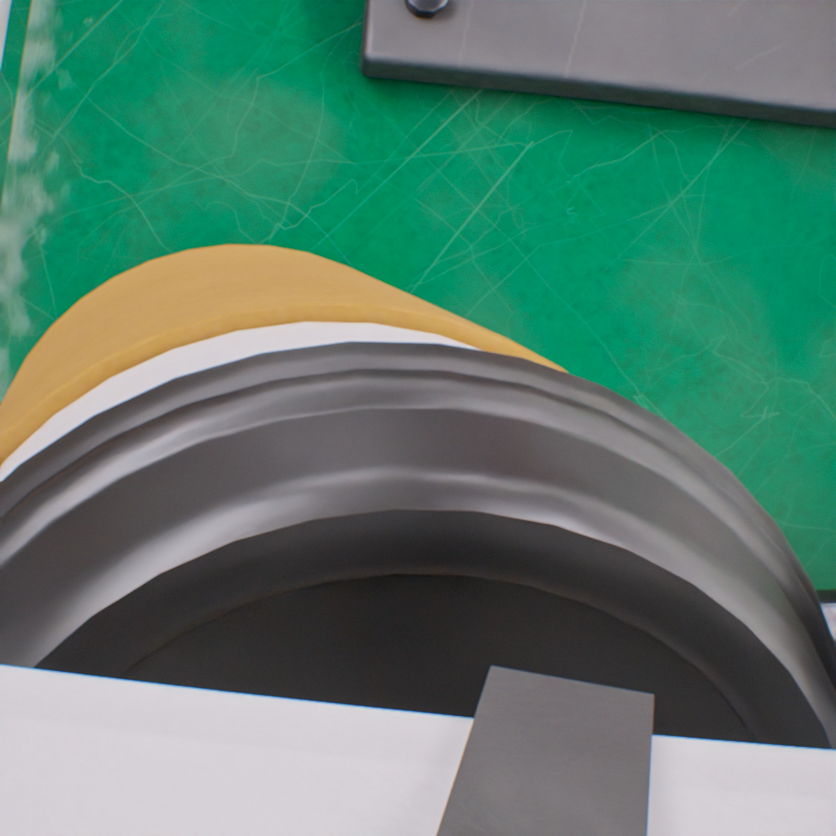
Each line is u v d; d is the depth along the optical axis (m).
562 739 0.074
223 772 0.072
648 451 0.115
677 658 0.109
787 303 0.403
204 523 0.103
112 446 0.110
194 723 0.075
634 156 0.406
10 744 0.072
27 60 0.398
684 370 0.398
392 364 0.113
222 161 0.398
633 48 0.398
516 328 0.397
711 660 0.107
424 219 0.399
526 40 0.396
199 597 0.103
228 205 0.396
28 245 0.391
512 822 0.065
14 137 0.395
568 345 0.397
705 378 0.398
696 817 0.073
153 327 0.138
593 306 0.399
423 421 0.109
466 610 0.107
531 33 0.396
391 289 0.161
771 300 0.403
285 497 0.103
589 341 0.397
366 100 0.403
